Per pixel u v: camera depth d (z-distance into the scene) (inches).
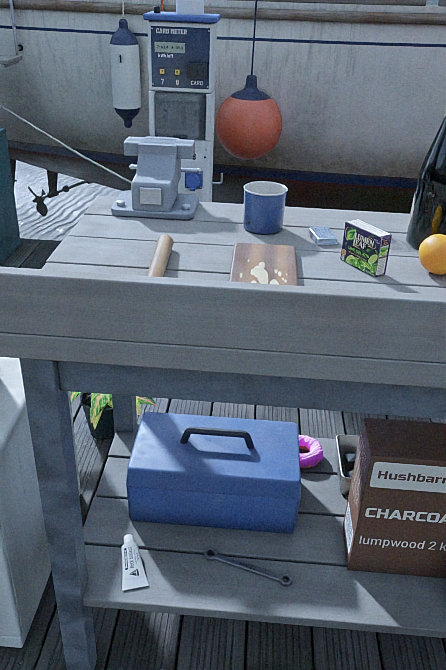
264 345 31.99
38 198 195.65
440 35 115.05
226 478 48.64
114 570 47.63
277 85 123.89
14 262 120.48
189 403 83.23
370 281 40.12
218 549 49.69
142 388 35.90
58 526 41.42
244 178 145.66
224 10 116.56
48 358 33.41
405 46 116.60
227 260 42.18
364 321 30.86
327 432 78.93
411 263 42.86
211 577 47.40
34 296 31.55
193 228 47.27
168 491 49.62
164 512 50.95
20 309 32.00
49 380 35.38
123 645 53.15
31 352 33.30
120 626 54.68
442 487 43.40
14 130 147.81
